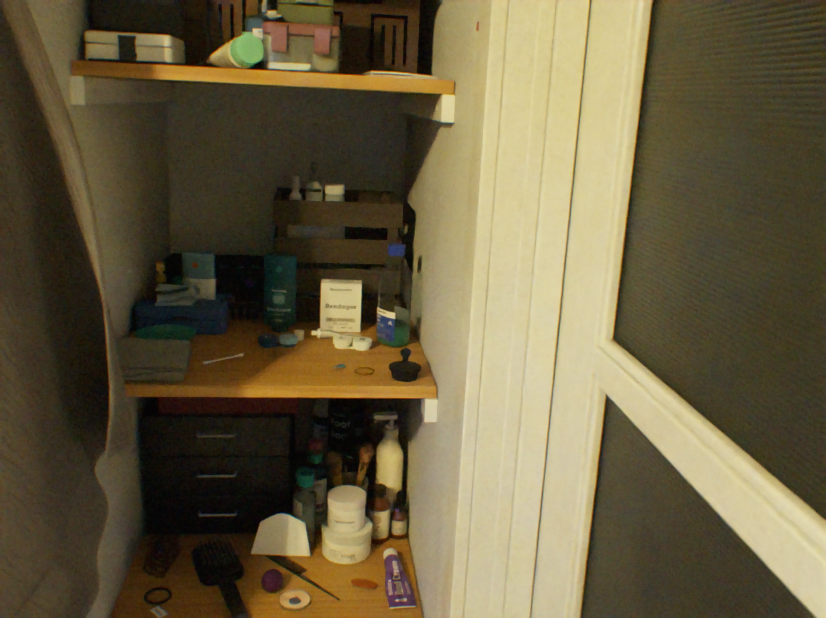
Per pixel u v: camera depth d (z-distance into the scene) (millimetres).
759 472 488
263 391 1194
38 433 881
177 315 1404
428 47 1413
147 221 1532
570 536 827
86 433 1050
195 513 1531
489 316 875
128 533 1424
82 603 953
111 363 918
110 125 1254
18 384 853
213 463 1508
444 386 1163
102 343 1019
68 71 1044
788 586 450
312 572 1443
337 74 1088
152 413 1476
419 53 1546
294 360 1310
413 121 1628
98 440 1074
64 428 928
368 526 1494
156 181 1608
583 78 812
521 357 885
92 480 1001
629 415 684
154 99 1487
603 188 749
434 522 1237
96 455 1078
